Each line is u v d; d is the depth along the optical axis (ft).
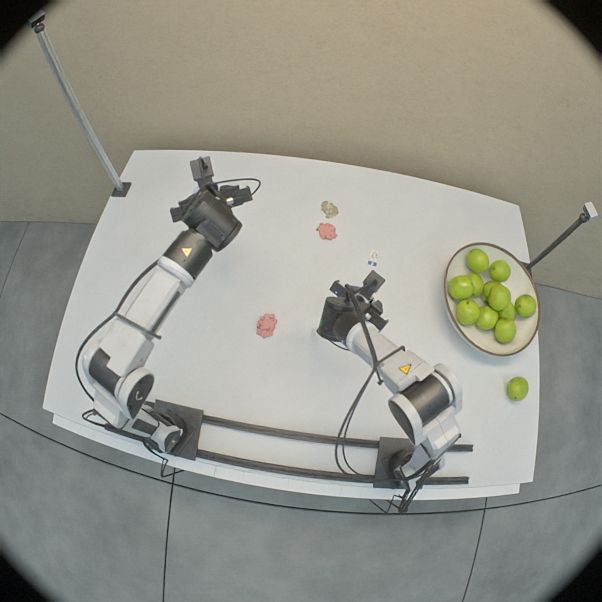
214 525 4.218
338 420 2.668
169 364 2.788
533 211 3.949
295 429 2.636
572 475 4.364
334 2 2.027
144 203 3.368
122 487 4.324
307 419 2.667
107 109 3.280
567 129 2.529
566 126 2.500
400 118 3.155
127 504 4.229
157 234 3.231
